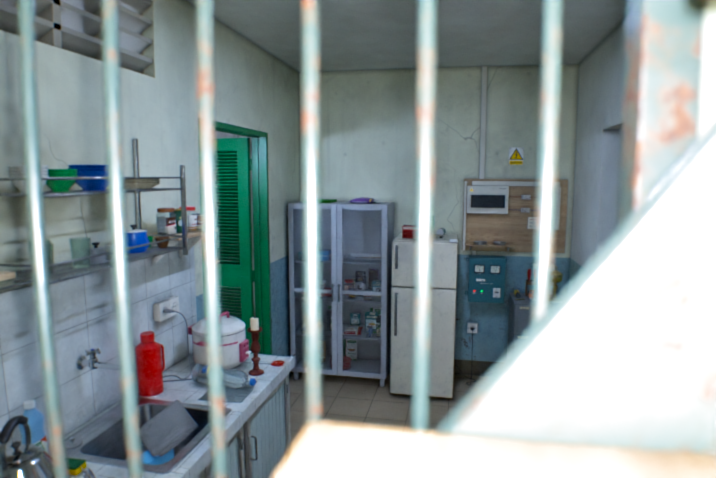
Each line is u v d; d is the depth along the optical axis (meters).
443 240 3.906
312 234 0.354
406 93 4.301
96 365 1.882
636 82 0.299
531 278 4.288
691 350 0.222
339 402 3.941
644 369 0.227
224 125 3.076
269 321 3.925
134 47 2.273
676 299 0.220
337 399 3.995
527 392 0.239
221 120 3.035
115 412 2.020
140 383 2.180
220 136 4.673
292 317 4.292
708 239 0.215
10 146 1.575
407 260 3.858
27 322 1.651
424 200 0.335
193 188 2.738
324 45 3.524
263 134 3.694
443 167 4.318
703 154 0.213
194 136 2.729
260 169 3.786
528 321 3.915
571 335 0.231
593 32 3.104
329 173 4.516
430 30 0.322
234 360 2.491
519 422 0.241
